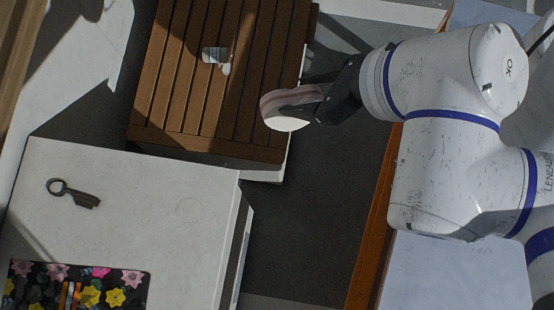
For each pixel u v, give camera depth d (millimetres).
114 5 1408
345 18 1944
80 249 1022
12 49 753
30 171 1060
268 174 1604
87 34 1277
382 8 1953
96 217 1036
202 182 1051
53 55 1133
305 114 705
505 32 502
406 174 513
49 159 1065
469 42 496
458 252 1019
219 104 1429
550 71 554
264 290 1715
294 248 1746
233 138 1422
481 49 484
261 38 1475
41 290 1003
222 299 1243
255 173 1627
